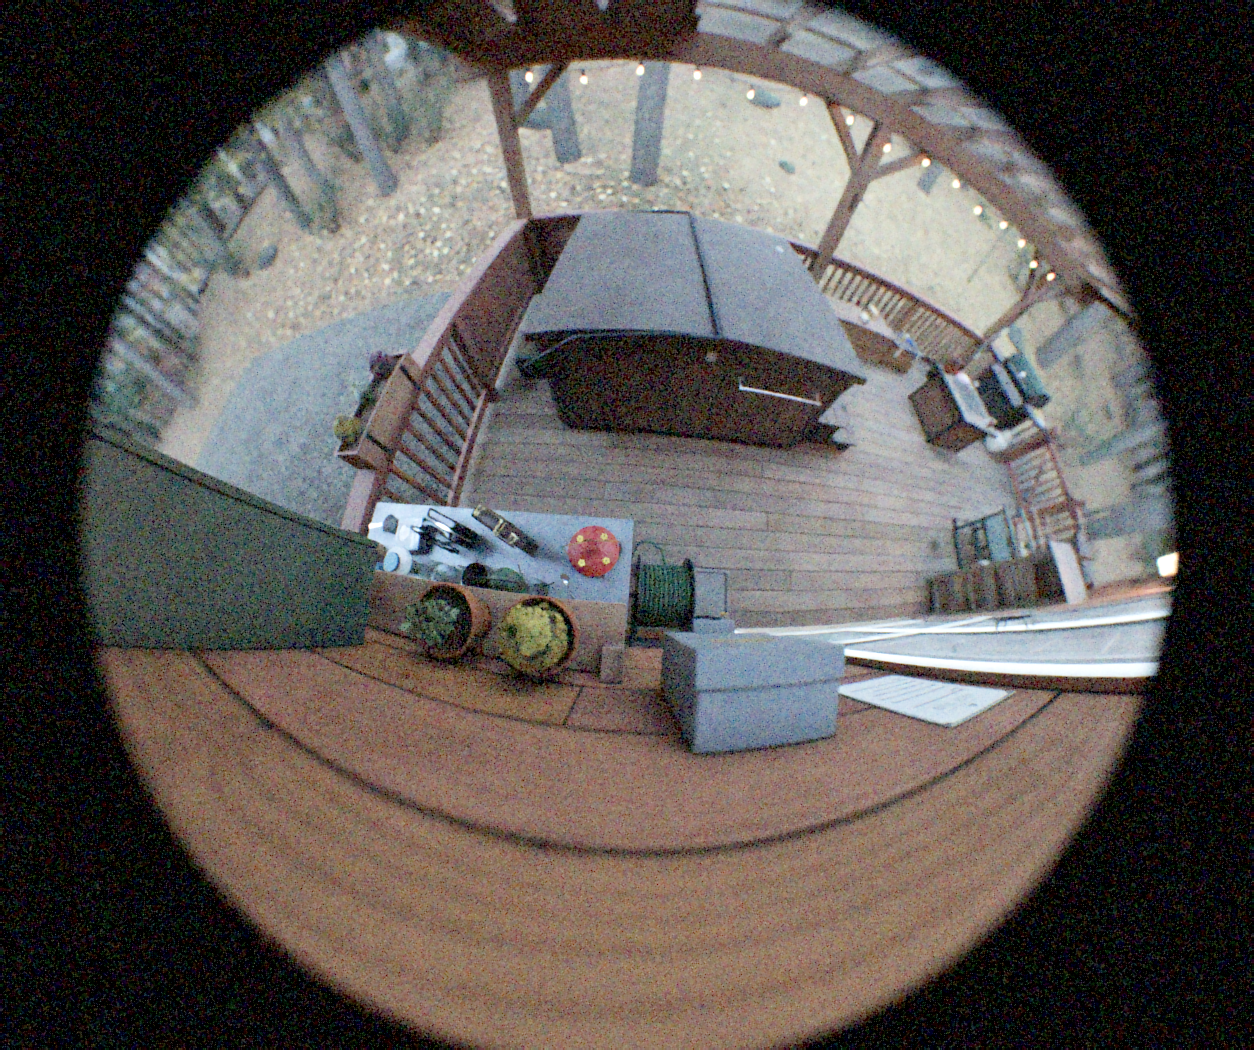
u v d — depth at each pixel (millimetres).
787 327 1312
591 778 190
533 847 105
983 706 175
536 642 390
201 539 140
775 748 234
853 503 2038
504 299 2086
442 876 68
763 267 1547
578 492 2012
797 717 244
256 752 76
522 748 225
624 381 1613
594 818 139
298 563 294
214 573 156
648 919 63
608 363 1479
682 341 1286
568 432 2159
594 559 934
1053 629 352
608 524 1031
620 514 1970
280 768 79
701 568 1869
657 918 63
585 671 587
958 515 2044
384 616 593
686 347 1312
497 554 990
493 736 237
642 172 2512
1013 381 1692
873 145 775
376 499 1105
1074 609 459
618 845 114
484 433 2156
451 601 517
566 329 1257
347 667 292
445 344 1436
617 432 2164
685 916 64
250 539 212
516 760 201
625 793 172
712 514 1982
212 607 149
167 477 94
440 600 476
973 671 263
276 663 203
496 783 161
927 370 2657
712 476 2070
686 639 374
